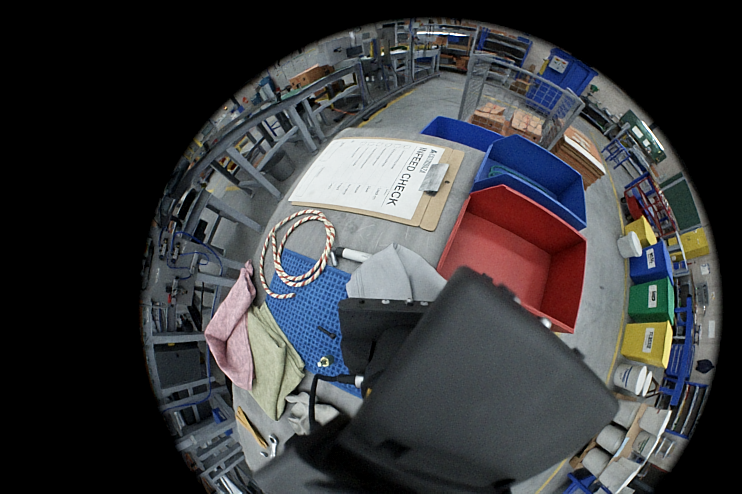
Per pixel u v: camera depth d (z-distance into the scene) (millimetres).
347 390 257
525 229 256
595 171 780
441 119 649
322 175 274
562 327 182
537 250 284
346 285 256
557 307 231
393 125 1207
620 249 1256
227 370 179
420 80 1181
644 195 902
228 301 206
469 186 291
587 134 1514
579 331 1183
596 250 1245
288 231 261
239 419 218
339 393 260
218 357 174
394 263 240
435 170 278
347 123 1058
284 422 246
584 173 887
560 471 1106
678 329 1165
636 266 1162
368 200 276
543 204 211
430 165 287
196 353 495
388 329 140
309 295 263
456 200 288
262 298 258
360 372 127
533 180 296
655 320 881
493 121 891
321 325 261
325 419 236
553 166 229
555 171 238
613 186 1390
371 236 276
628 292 1262
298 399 234
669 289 629
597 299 1213
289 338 256
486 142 728
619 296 1243
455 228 234
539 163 242
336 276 267
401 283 238
